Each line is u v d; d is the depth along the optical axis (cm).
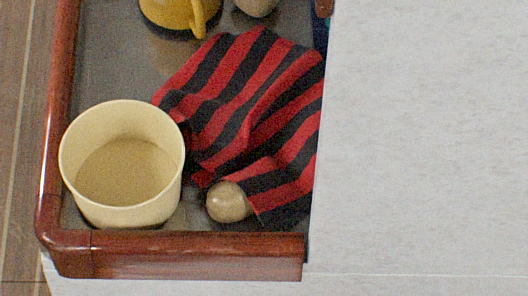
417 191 101.9
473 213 105.4
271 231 113.5
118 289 120.7
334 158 97.1
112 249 112.2
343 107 90.3
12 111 227.5
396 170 98.7
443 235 109.3
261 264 114.2
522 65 85.2
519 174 99.1
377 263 114.7
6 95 229.2
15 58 233.2
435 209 104.8
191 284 119.5
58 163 116.3
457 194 102.3
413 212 105.3
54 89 120.1
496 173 99.0
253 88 122.9
